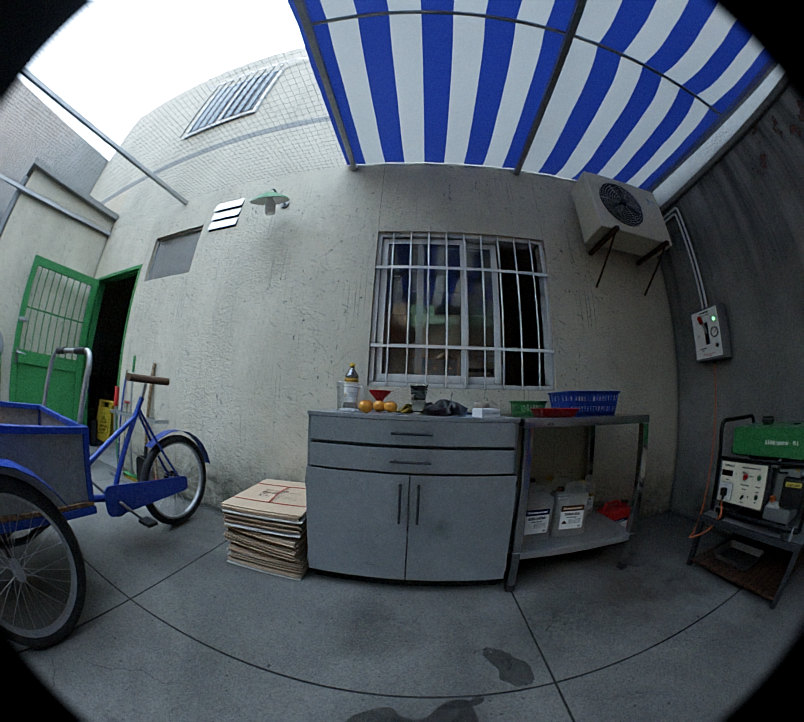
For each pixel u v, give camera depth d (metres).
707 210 1.077
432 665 0.593
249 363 1.837
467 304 1.848
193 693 0.266
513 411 1.593
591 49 0.652
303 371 1.804
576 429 1.643
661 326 1.685
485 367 1.743
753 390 0.861
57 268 1.479
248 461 1.746
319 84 1.153
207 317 1.914
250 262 1.950
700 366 1.371
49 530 0.532
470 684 0.490
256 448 1.755
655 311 1.704
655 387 1.631
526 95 1.142
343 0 0.559
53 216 1.261
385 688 0.485
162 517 1.160
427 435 1.106
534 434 1.661
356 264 1.882
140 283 2.042
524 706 0.354
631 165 1.430
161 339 1.928
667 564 0.853
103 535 0.813
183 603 0.658
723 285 1.089
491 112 1.325
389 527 1.099
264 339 1.853
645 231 1.433
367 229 1.917
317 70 1.042
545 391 1.692
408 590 1.073
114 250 2.178
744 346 0.946
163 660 0.333
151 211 2.190
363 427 1.164
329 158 2.054
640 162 1.356
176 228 2.093
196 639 0.501
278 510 1.150
